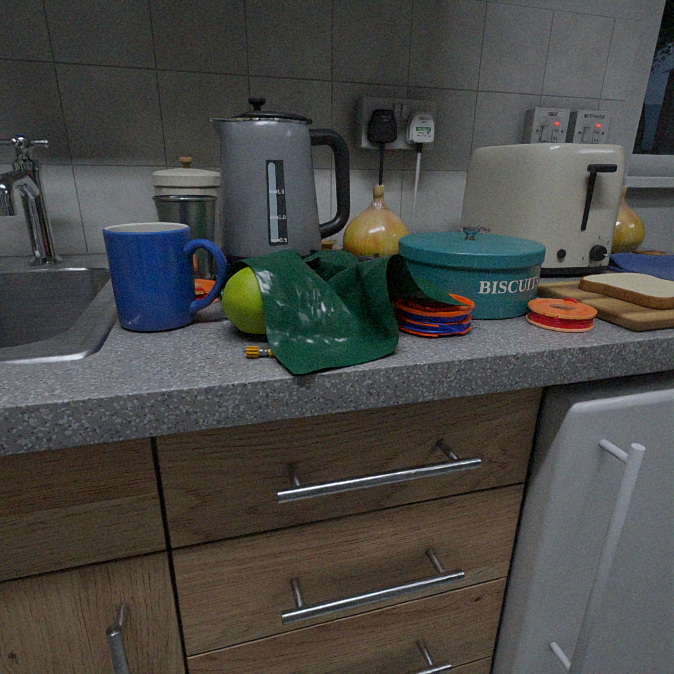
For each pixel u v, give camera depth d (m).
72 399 0.317
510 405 0.483
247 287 0.401
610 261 0.794
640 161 1.144
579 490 0.498
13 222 0.775
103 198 0.799
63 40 0.712
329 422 0.428
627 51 0.973
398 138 0.862
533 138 0.947
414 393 0.394
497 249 0.491
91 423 0.326
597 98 0.991
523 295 0.502
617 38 0.957
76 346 0.402
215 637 0.479
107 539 0.406
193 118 0.796
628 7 0.950
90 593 0.420
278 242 0.635
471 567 0.554
